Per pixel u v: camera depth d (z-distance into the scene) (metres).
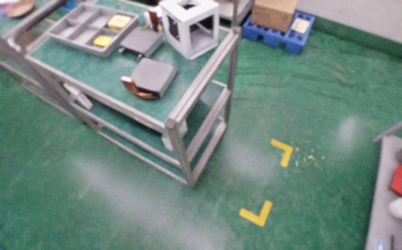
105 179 1.466
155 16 0.759
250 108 1.704
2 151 1.610
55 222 1.329
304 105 1.696
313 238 1.222
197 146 0.958
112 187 1.436
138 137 1.003
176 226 1.299
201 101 1.088
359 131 1.558
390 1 1.632
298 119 1.635
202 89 0.686
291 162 1.468
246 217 1.305
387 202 1.167
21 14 0.956
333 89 1.765
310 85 1.795
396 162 1.283
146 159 1.317
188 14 0.635
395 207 1.089
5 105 1.850
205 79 0.694
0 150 1.615
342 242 1.199
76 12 0.912
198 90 0.673
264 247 1.215
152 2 2.544
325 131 1.572
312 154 1.488
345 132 1.560
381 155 1.321
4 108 1.833
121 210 1.358
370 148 1.485
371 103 1.678
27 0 1.020
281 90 1.780
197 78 0.708
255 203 1.346
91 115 1.078
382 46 1.939
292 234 1.241
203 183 1.427
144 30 0.797
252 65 1.934
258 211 1.320
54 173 1.501
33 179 1.482
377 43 1.943
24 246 1.257
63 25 0.880
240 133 1.599
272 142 1.549
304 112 1.664
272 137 1.570
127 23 0.826
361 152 1.474
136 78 0.674
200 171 1.258
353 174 1.399
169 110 0.651
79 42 0.835
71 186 1.448
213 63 0.730
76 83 0.729
